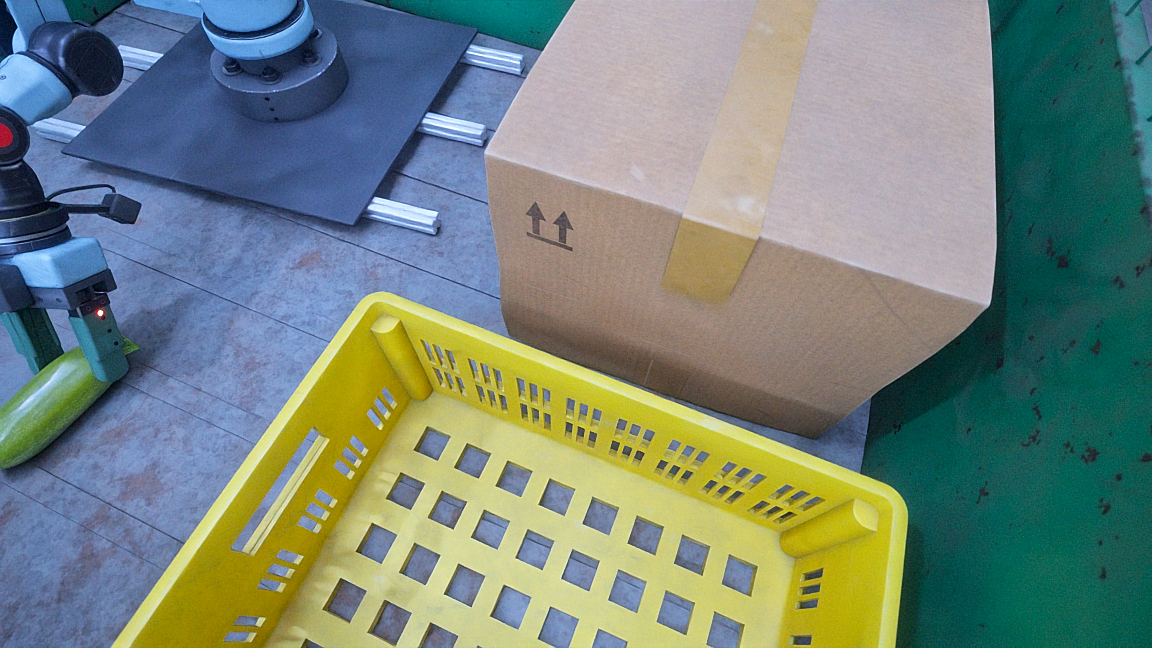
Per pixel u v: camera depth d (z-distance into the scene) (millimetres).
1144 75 350
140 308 592
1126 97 342
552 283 466
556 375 393
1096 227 328
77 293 473
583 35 432
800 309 378
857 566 362
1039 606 269
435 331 414
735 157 369
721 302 400
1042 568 276
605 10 451
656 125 383
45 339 516
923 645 344
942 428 414
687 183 356
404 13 878
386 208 642
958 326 340
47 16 458
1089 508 262
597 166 362
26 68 436
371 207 642
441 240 652
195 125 693
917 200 356
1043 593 270
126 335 575
